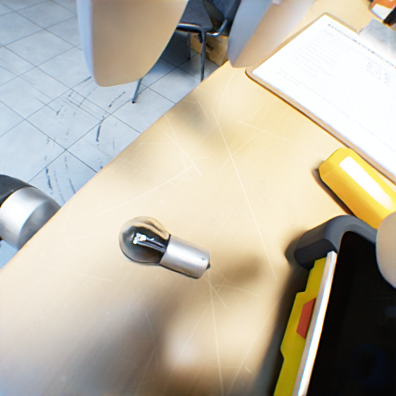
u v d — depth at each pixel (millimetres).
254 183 160
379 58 317
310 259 121
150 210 136
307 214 159
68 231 120
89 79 1398
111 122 1281
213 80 202
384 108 247
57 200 1023
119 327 106
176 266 112
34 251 112
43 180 1049
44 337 96
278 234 147
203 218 141
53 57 1429
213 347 110
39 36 1499
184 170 153
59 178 1071
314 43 282
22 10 1598
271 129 189
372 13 440
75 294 108
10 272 105
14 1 1630
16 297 101
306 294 111
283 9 71
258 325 120
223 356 109
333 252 106
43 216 330
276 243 144
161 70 1573
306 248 121
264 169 168
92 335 102
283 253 142
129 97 1394
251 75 213
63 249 116
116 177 140
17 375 88
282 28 80
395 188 195
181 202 142
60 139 1165
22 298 101
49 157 1107
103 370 96
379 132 221
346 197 158
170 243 112
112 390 93
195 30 1065
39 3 1682
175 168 152
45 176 1059
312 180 174
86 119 1255
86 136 1206
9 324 95
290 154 181
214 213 144
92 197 132
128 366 99
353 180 150
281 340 118
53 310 102
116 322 107
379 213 145
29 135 1135
